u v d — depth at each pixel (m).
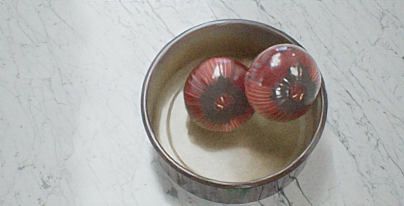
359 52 1.038
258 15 1.061
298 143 0.979
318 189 0.969
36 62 1.040
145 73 1.032
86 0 1.074
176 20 1.060
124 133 1.001
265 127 0.988
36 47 1.049
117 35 1.053
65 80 1.030
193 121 0.993
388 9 1.062
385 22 1.054
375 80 1.023
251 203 0.963
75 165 0.985
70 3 1.073
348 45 1.042
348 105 1.010
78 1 1.074
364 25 1.053
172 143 0.982
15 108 1.016
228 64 0.938
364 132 0.996
